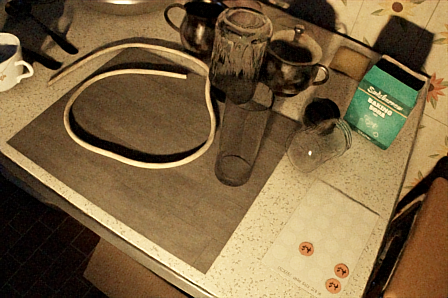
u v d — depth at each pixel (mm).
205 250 444
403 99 509
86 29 689
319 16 792
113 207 465
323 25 802
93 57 633
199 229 461
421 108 661
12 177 1183
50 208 1282
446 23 655
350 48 736
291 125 588
